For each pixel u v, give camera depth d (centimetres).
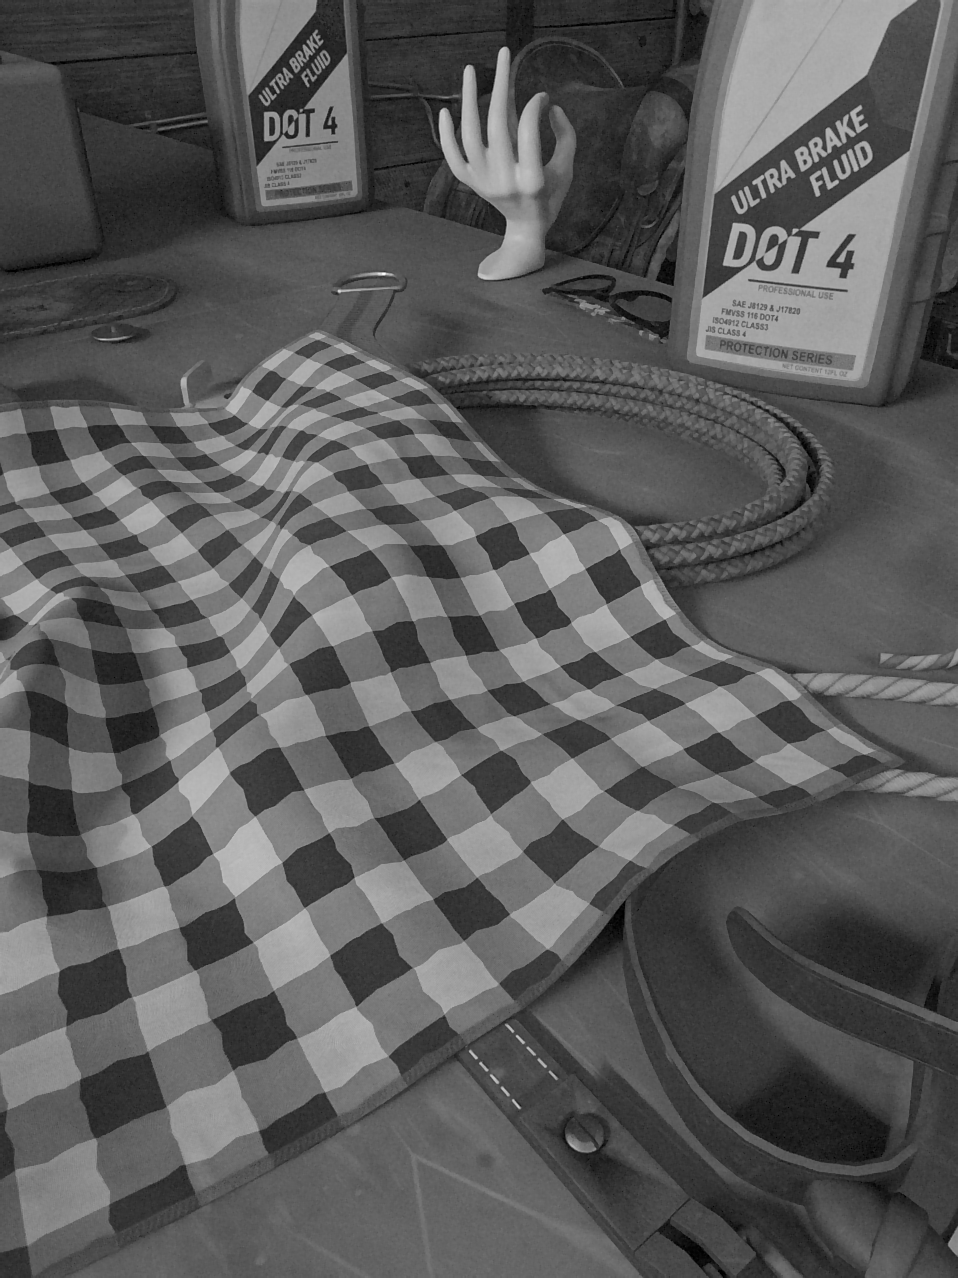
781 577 46.6
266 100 95.0
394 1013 27.6
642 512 51.8
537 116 78.1
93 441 55.9
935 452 57.6
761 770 34.5
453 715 37.2
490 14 226.8
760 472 54.2
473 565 42.7
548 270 88.2
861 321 59.4
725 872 32.1
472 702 38.1
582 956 29.5
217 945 29.7
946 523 50.8
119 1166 24.4
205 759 34.2
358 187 103.4
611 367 58.4
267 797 32.3
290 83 95.1
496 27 229.3
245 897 30.8
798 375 62.6
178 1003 28.1
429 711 37.1
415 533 42.6
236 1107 25.6
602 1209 23.1
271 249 94.1
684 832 30.3
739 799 32.2
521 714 37.9
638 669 40.6
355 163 102.0
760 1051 27.0
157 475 53.5
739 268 60.8
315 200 101.8
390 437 49.3
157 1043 27.1
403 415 52.0
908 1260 20.7
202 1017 27.7
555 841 32.6
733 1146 23.5
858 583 46.2
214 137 99.2
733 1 53.7
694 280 62.5
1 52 90.0
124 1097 25.9
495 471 50.2
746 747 35.7
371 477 46.4
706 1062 26.7
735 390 56.1
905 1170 23.1
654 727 36.3
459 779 34.4
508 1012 27.4
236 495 52.5
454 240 96.6
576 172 199.8
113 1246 22.9
